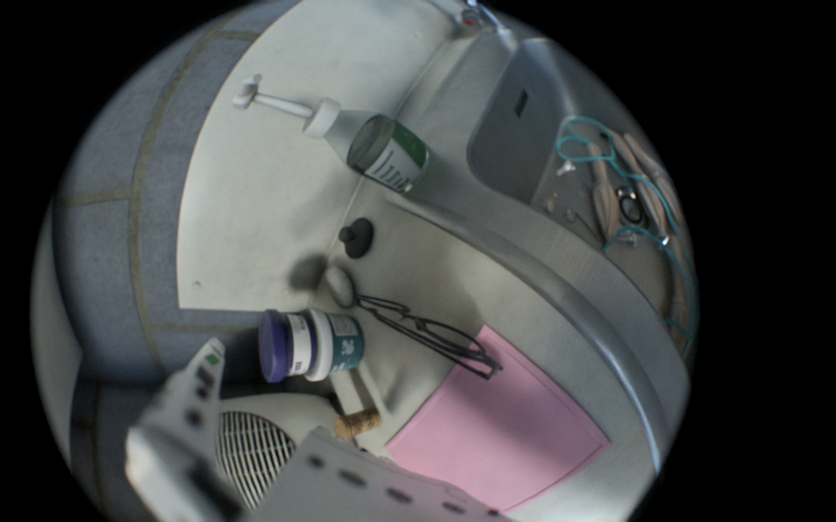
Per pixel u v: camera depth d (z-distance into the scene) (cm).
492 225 11.6
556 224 8.0
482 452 11.1
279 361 16.4
